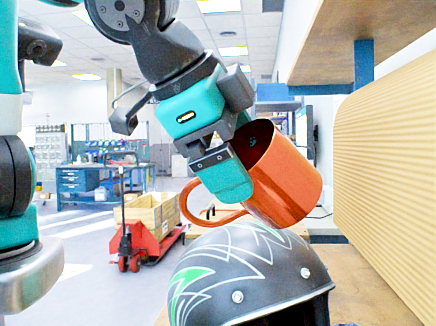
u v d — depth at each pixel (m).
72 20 5.121
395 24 0.599
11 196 0.410
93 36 5.933
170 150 13.287
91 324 2.369
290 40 4.040
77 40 6.145
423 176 0.290
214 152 0.299
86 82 10.117
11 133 0.443
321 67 0.959
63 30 5.554
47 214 6.282
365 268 1.023
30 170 0.424
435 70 0.280
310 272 0.459
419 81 0.306
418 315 0.298
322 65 0.934
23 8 4.581
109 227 5.238
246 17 5.220
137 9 0.261
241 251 0.469
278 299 0.426
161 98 0.308
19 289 0.365
